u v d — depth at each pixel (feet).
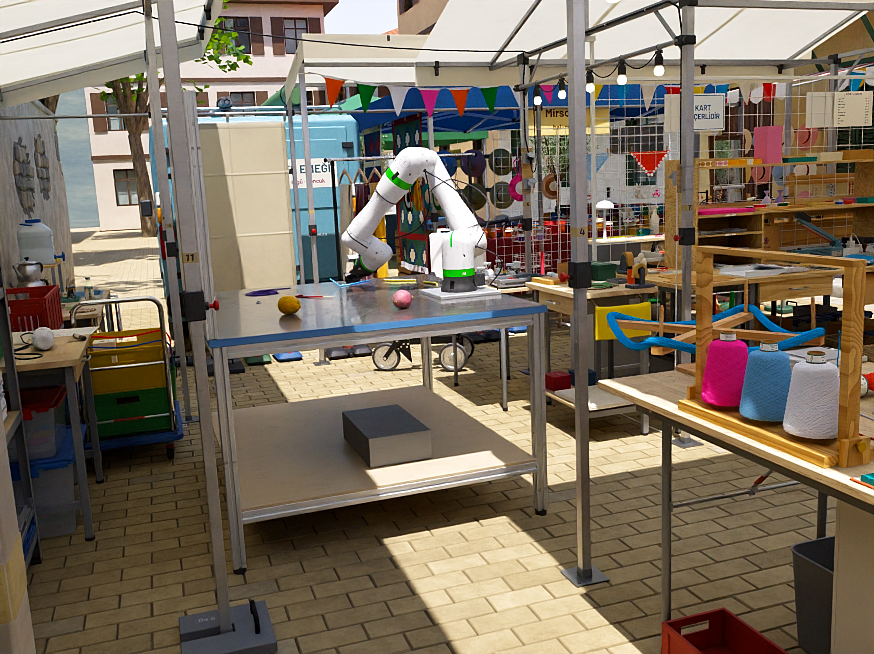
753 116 39.199
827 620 6.976
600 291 12.817
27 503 9.785
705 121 15.719
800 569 7.196
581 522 8.715
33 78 19.212
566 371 18.267
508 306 10.150
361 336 9.424
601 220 26.103
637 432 13.732
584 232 8.195
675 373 7.399
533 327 10.117
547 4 16.600
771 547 9.365
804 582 7.173
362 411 11.531
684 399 6.280
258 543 10.120
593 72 14.346
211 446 7.576
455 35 17.337
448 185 11.306
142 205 32.607
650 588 8.594
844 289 4.831
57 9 13.797
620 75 13.494
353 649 7.701
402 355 20.799
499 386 17.220
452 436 11.469
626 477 11.724
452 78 18.584
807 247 15.341
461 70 18.629
